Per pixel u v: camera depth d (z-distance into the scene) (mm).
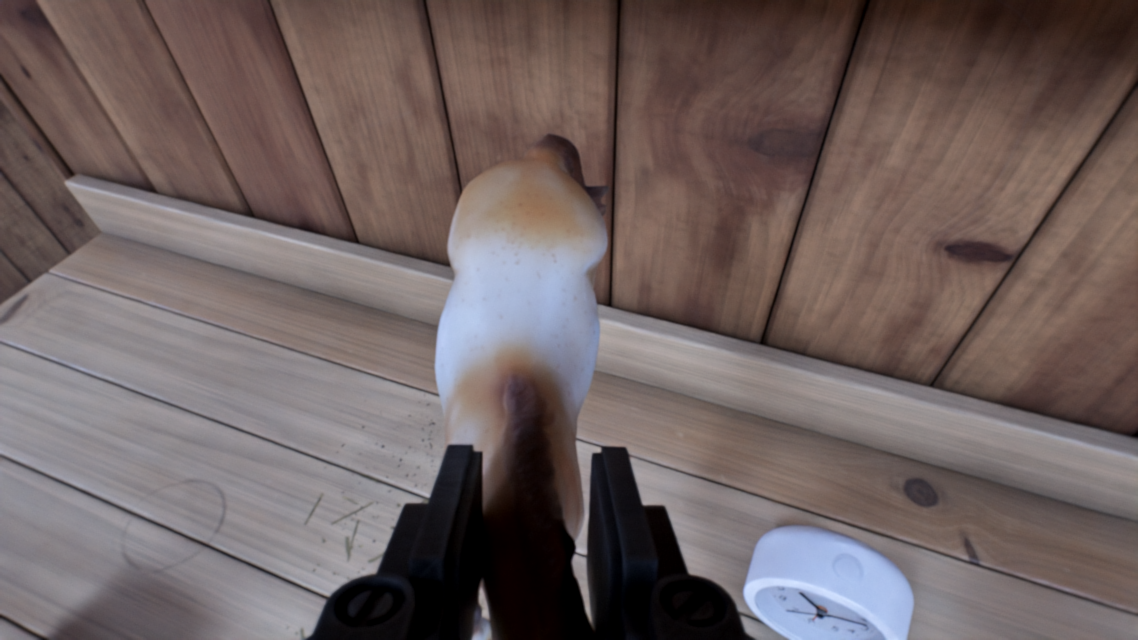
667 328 494
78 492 486
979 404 436
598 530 110
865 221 379
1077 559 429
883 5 295
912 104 322
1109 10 266
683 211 423
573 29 359
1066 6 270
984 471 464
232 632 411
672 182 409
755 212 403
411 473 489
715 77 349
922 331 421
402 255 565
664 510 117
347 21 413
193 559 446
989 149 323
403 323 602
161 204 630
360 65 435
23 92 609
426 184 496
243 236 609
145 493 483
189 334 600
